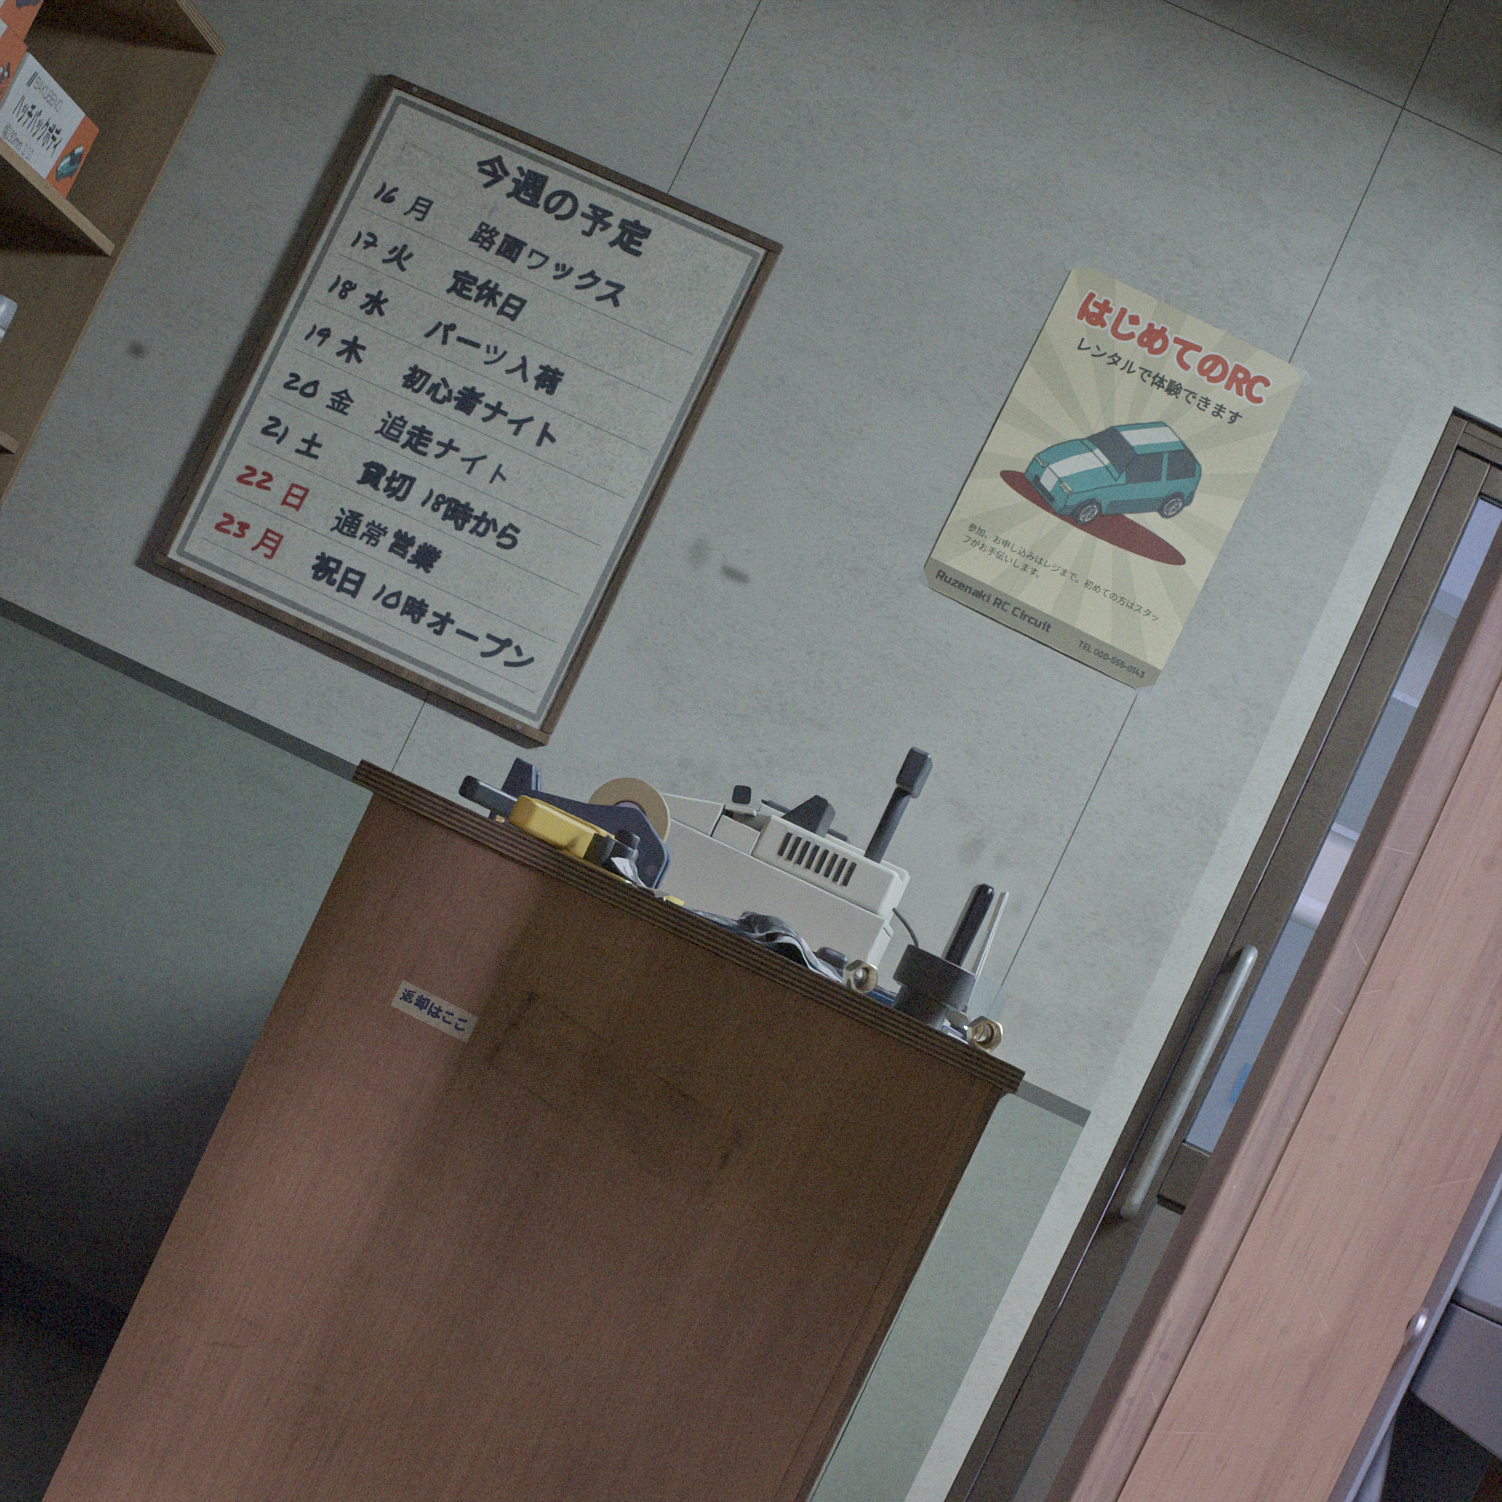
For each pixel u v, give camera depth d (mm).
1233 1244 1020
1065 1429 5496
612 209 5623
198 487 5663
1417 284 5495
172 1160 5622
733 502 5588
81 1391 5265
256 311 5684
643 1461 3278
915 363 5570
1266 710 5484
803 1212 3275
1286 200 5524
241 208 5697
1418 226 5500
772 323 5597
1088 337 5543
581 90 5650
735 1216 3282
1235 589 5499
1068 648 5518
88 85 5714
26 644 5693
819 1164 3276
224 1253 3329
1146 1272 5496
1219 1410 1020
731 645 5576
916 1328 5487
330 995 3332
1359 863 1064
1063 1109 5482
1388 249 5503
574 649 5590
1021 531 5536
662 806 3952
